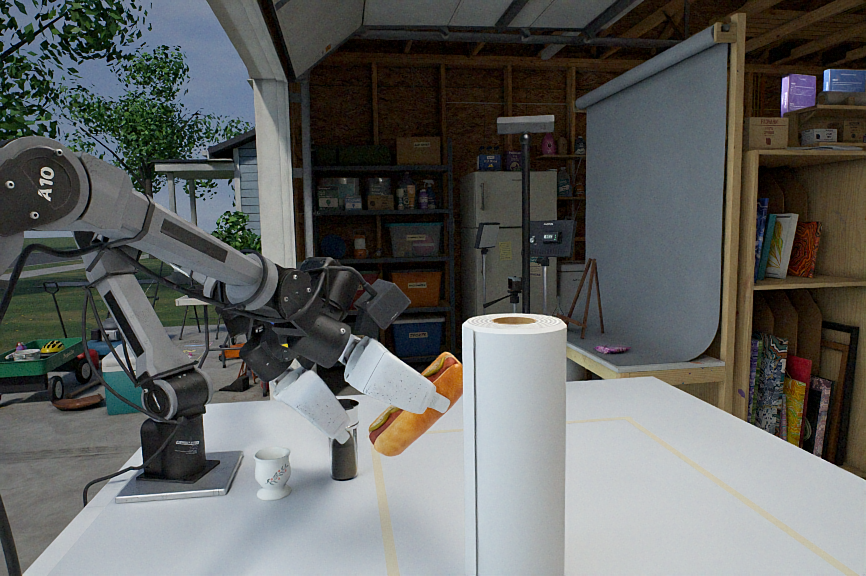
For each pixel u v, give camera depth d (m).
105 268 0.866
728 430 1.044
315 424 0.753
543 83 5.451
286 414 1.189
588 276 3.659
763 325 2.636
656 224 2.833
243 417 1.174
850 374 2.577
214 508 0.791
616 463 0.913
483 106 5.388
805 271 2.630
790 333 2.638
